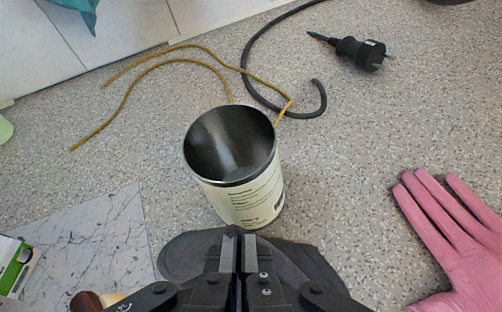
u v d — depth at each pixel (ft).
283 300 0.357
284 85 1.371
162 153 1.287
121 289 1.021
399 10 1.505
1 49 1.404
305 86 1.349
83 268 1.079
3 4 1.273
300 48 1.475
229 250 0.473
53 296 1.044
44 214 1.226
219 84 1.438
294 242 1.017
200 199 1.151
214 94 1.410
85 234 1.146
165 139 1.322
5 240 1.023
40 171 1.343
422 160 1.091
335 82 1.335
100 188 1.247
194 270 0.646
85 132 1.419
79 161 1.336
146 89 1.499
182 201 1.159
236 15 1.654
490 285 0.806
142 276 1.032
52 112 1.526
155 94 1.472
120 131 1.387
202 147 0.972
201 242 0.612
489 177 1.022
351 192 1.073
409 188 1.026
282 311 0.315
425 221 0.951
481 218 0.930
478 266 0.834
